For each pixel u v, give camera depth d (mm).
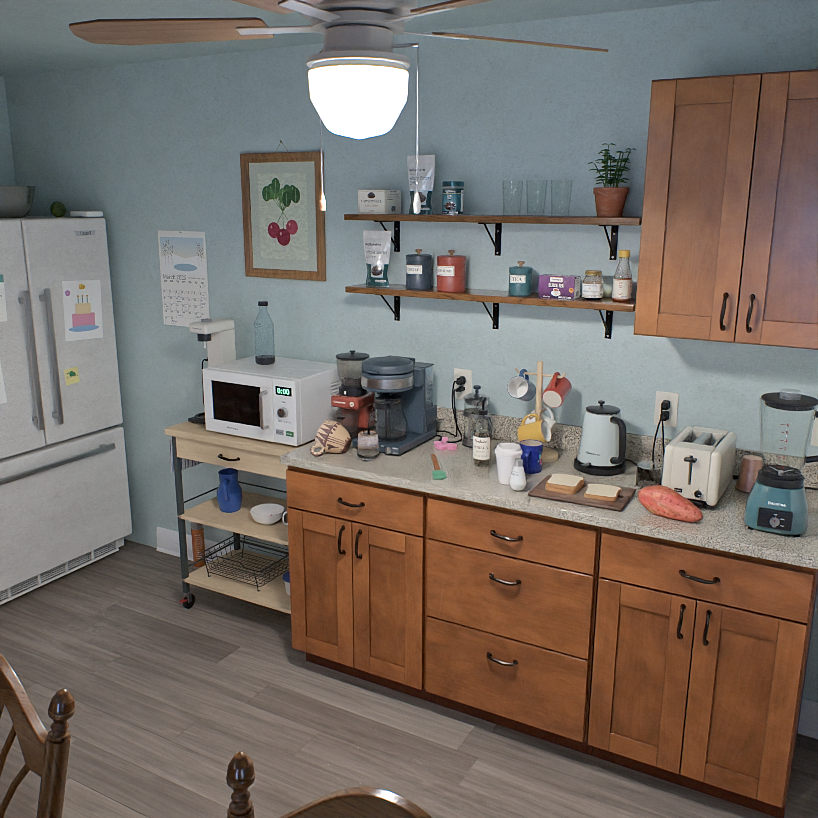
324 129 3347
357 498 2916
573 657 2627
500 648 2755
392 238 3301
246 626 3617
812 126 2225
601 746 2645
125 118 3866
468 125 3041
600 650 2572
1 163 4260
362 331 3468
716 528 2369
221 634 3550
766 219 2322
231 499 3635
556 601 2611
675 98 2371
